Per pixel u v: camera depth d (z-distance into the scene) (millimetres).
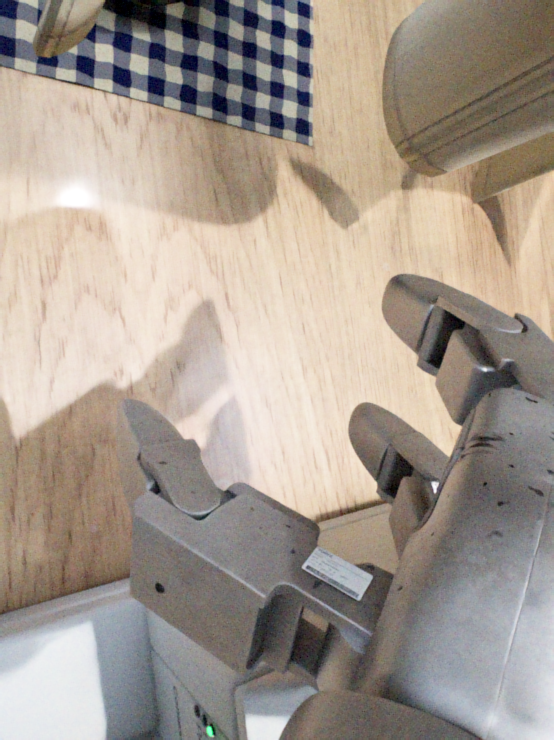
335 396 345
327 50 355
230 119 319
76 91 280
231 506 128
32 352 264
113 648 239
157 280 295
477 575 95
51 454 265
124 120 291
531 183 445
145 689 245
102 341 279
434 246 391
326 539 294
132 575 130
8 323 259
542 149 247
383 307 213
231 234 317
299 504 329
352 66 365
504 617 90
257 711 166
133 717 242
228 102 319
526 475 107
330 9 358
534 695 83
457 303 181
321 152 349
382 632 96
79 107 280
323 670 116
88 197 280
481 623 90
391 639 93
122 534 279
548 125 167
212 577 115
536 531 98
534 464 110
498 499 104
